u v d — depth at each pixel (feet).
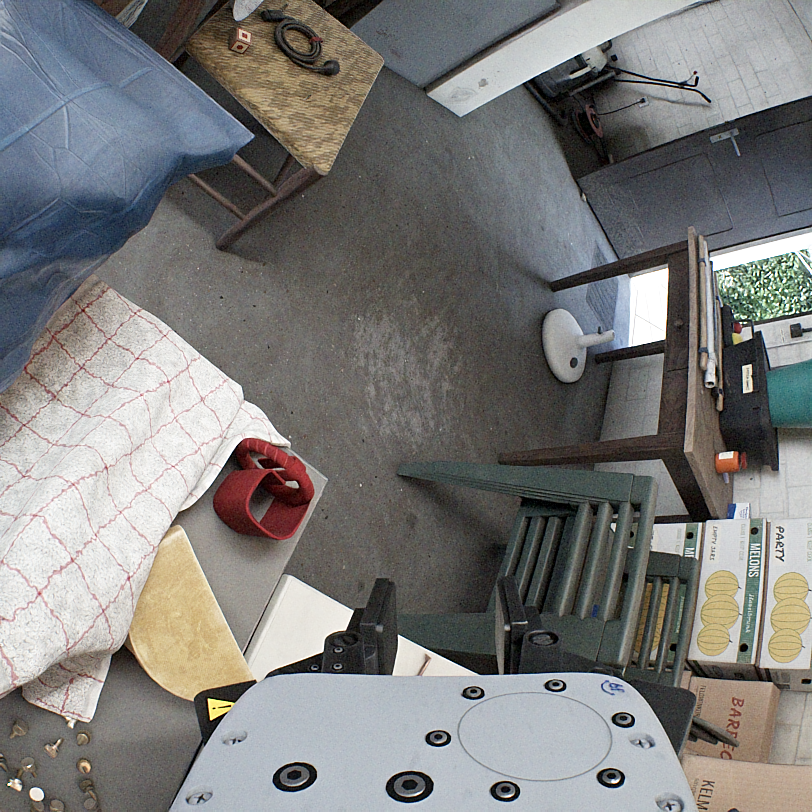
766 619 4.261
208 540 1.389
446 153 6.826
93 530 0.880
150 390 1.195
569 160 10.224
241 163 3.247
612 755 0.256
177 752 1.185
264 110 2.856
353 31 5.487
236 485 1.360
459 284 6.543
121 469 1.048
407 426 5.501
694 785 1.659
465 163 7.137
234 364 4.151
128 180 0.774
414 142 6.338
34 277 0.721
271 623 1.588
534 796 0.227
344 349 5.026
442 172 6.676
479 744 0.278
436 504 5.656
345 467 4.832
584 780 0.236
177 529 1.088
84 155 0.687
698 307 5.850
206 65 2.640
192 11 2.213
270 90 2.894
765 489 6.302
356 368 5.103
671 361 5.712
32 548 0.725
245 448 1.367
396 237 5.805
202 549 1.371
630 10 4.924
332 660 0.444
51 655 0.628
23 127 0.588
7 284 0.672
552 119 10.020
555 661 0.419
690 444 4.700
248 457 1.456
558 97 9.935
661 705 0.362
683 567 4.310
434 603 5.417
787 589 4.289
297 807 0.227
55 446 1.033
